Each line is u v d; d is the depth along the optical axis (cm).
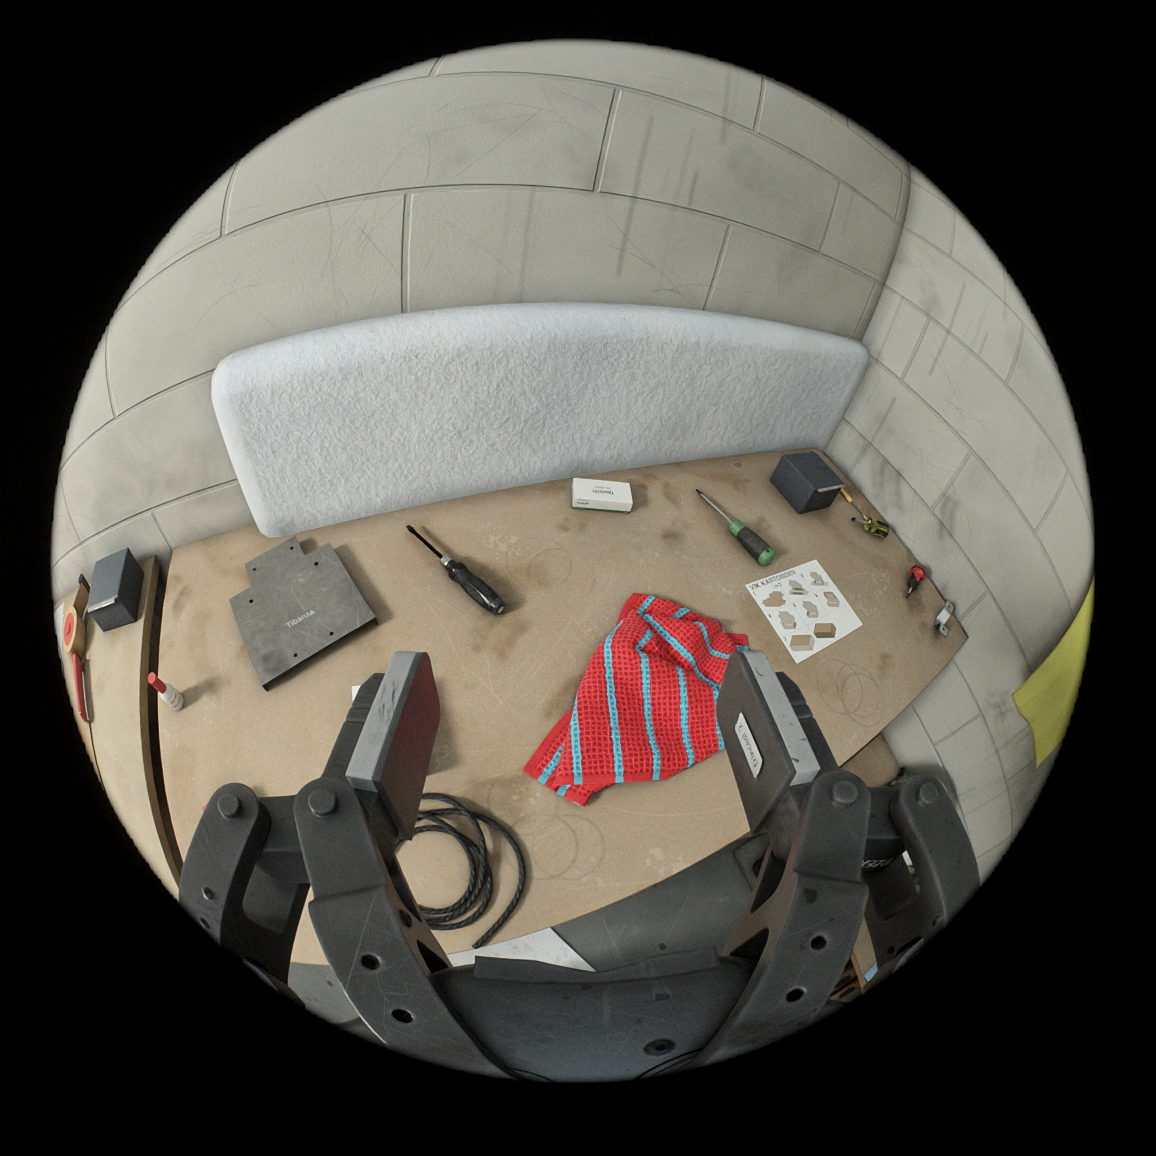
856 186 51.1
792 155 45.3
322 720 49.0
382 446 62.3
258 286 38.8
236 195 25.4
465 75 25.2
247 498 58.7
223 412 45.6
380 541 68.1
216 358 42.6
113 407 34.4
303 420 52.8
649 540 76.8
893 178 47.0
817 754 7.3
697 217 54.6
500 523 74.2
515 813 46.6
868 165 45.1
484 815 45.8
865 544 87.1
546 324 58.8
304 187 31.2
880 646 69.6
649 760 50.7
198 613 53.3
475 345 56.4
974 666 76.0
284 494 59.9
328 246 39.9
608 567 71.7
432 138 33.5
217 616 54.0
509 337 57.7
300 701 49.8
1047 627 52.9
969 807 71.2
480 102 30.7
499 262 52.0
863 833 5.2
